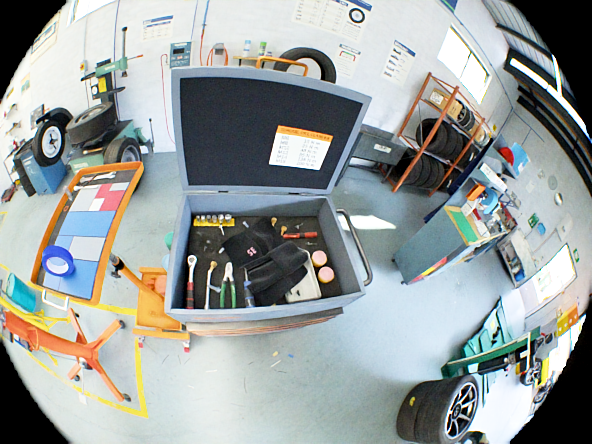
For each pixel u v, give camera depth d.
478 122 2.317
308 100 0.512
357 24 1.294
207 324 0.543
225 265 0.680
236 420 0.763
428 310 1.596
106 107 1.062
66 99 0.889
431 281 1.860
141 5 0.588
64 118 1.013
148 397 0.666
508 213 2.507
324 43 1.513
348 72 1.824
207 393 0.848
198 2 0.863
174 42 1.109
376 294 1.623
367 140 2.189
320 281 0.727
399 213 2.517
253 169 0.679
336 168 0.748
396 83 1.936
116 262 0.590
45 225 0.971
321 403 0.946
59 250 0.229
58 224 0.330
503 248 2.778
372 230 2.149
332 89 0.492
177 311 0.424
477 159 0.996
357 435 0.755
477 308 1.713
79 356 0.450
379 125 2.509
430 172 2.625
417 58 1.584
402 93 2.066
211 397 0.836
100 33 0.560
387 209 2.493
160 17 0.839
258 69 0.415
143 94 1.500
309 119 0.565
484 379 0.868
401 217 2.470
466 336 1.411
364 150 2.314
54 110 0.681
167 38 1.090
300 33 1.398
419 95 2.005
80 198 0.423
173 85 0.383
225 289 0.624
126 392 0.608
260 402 0.893
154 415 0.586
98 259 0.344
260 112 0.519
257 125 0.551
